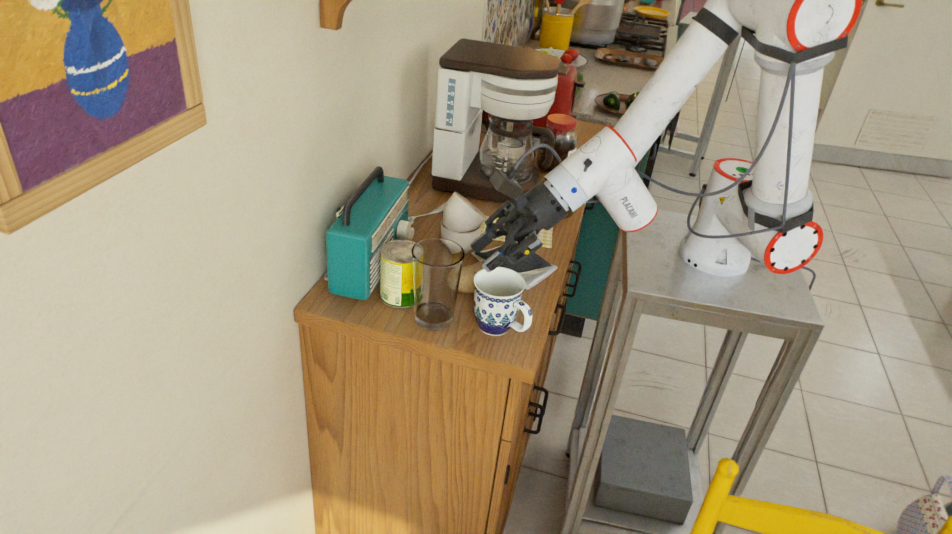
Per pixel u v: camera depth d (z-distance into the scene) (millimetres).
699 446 1931
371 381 1221
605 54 2704
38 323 626
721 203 1294
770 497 2006
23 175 555
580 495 1653
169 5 678
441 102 1452
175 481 919
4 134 530
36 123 556
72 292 659
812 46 957
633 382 2384
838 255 3301
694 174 3940
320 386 1269
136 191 715
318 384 1267
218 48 799
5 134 531
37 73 547
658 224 1531
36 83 548
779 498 2005
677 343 2596
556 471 2018
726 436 2201
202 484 993
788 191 1126
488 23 2088
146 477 850
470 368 1134
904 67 3933
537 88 1407
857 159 4270
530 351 1120
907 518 1874
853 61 3949
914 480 2112
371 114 1319
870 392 2451
